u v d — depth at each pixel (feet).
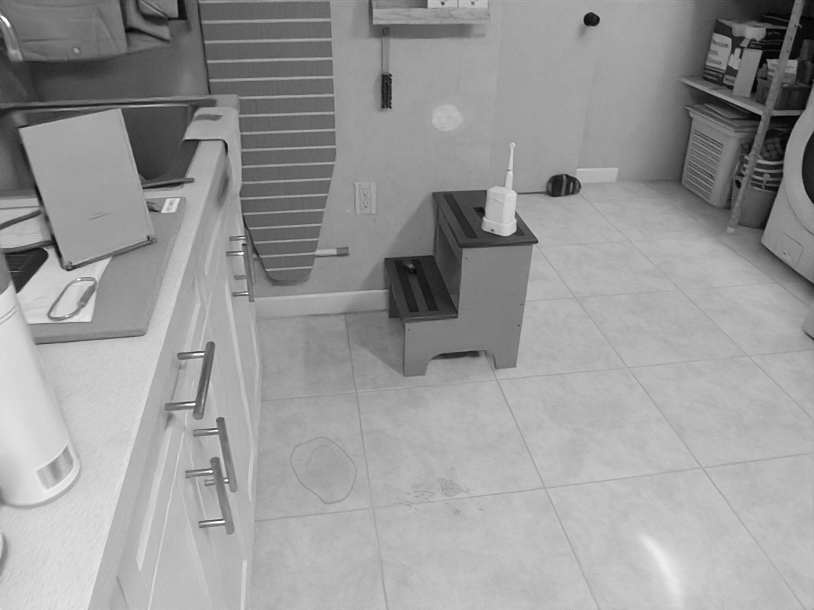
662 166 11.635
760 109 8.871
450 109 6.520
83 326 1.941
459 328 6.326
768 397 6.328
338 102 6.308
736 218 9.591
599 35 10.159
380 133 6.547
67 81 5.800
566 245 9.288
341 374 6.589
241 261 5.184
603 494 5.231
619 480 5.365
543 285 8.254
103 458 1.519
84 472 1.478
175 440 2.358
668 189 11.348
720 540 4.829
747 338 7.245
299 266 6.947
